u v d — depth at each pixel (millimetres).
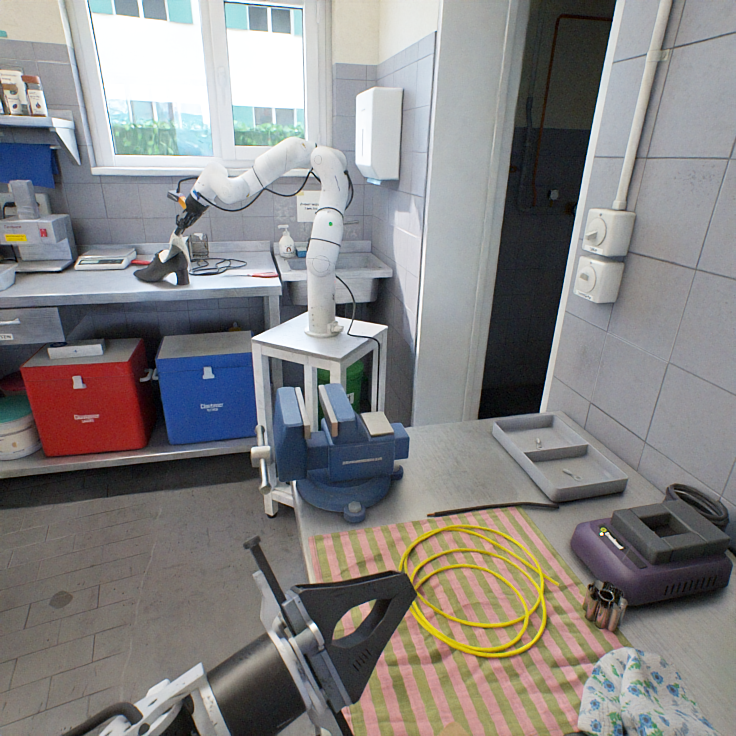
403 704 494
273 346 1659
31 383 1870
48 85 2021
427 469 866
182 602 1615
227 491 2148
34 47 1965
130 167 2263
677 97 752
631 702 468
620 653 532
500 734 470
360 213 2524
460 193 1810
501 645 555
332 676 337
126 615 1565
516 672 526
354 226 2543
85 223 2248
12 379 2225
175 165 2316
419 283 1946
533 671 528
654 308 823
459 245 1890
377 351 1851
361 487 774
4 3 1897
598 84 2547
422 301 1946
